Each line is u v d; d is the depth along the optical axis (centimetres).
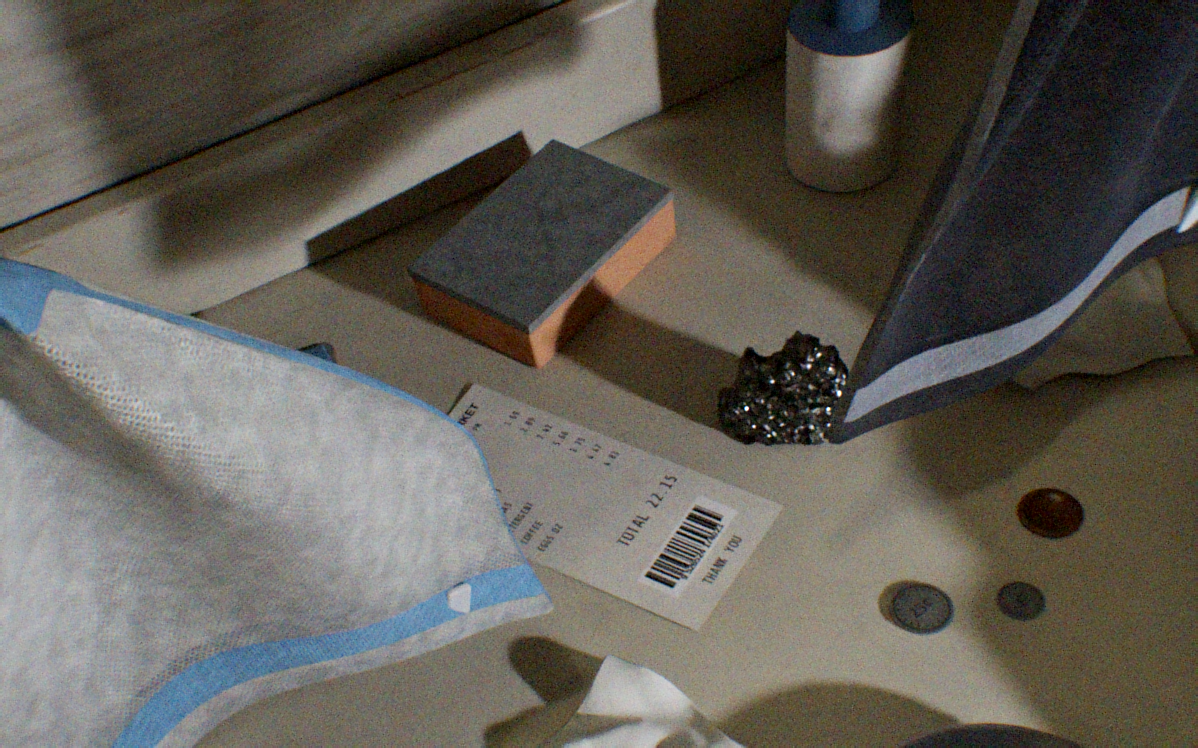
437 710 59.6
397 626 43.8
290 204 70.3
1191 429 64.5
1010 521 62.5
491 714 59.3
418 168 72.8
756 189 75.0
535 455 66.4
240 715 60.2
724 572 62.1
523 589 47.8
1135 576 60.6
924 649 59.4
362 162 70.6
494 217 70.2
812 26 67.3
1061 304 49.9
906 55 68.0
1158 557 61.0
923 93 78.1
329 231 73.0
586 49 72.3
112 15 60.3
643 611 61.4
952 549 62.0
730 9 75.3
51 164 64.4
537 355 68.3
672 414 67.2
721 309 70.6
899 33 66.7
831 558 62.2
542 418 67.6
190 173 66.6
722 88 79.6
